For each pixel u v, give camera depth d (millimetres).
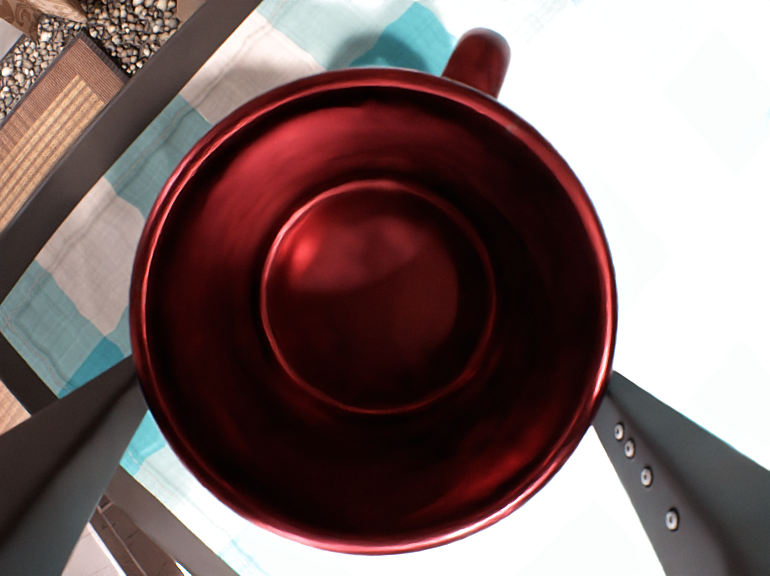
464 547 188
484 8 182
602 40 183
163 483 187
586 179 184
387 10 182
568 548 189
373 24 182
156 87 183
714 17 183
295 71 182
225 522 187
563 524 188
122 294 185
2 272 185
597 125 184
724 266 186
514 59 181
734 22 183
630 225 185
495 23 182
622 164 184
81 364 185
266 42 182
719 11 183
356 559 188
